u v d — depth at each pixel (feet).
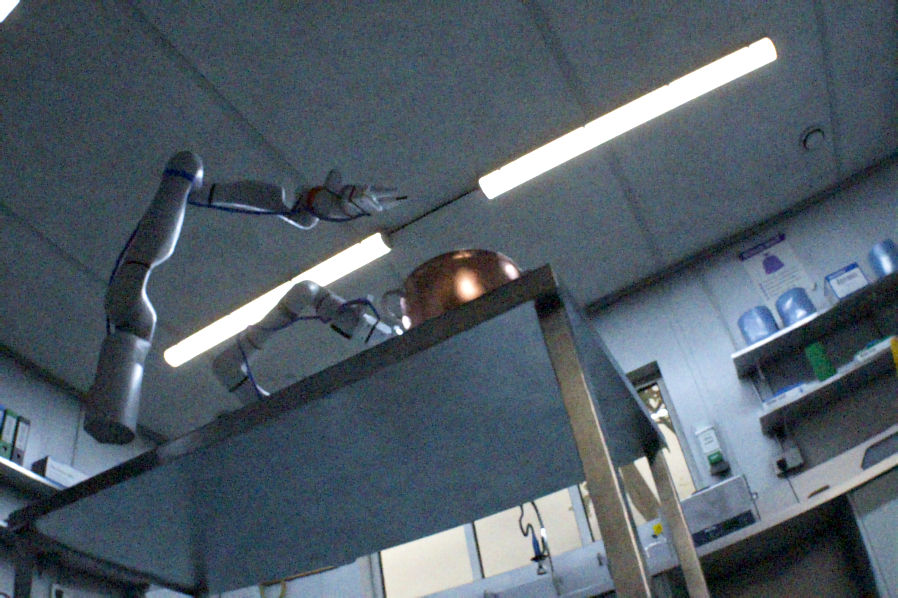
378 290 11.291
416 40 7.907
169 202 4.542
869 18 8.230
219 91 7.953
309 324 11.686
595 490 2.350
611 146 9.664
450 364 3.223
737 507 8.246
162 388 12.501
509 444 3.975
